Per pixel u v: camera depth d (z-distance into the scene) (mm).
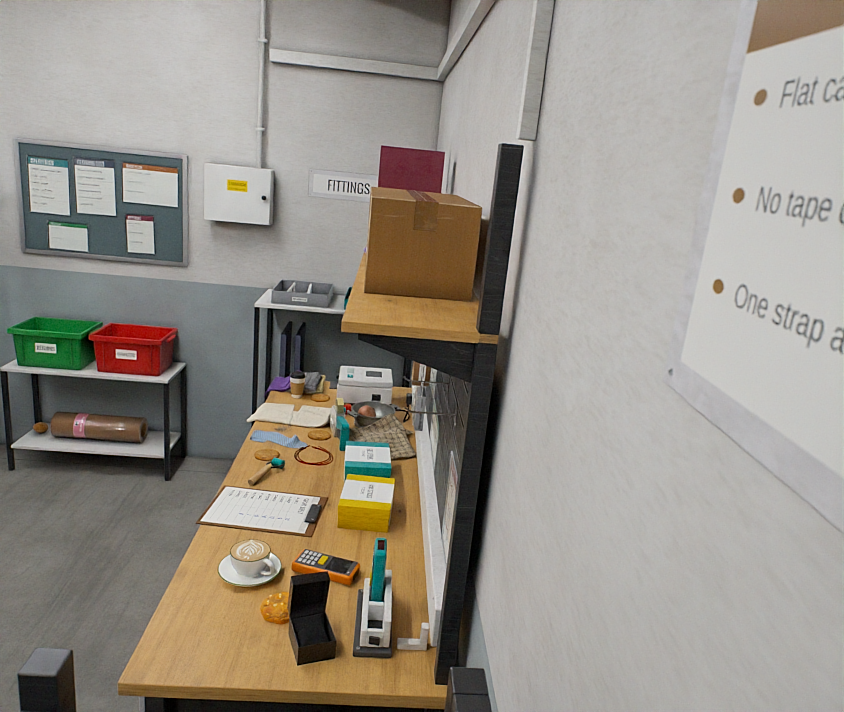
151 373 3774
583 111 851
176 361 4065
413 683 1394
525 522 980
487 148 1710
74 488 3730
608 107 751
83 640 2640
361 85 3674
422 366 1902
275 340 4058
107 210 3781
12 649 2559
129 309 3960
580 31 897
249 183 3683
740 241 438
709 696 439
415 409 1735
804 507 359
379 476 2180
